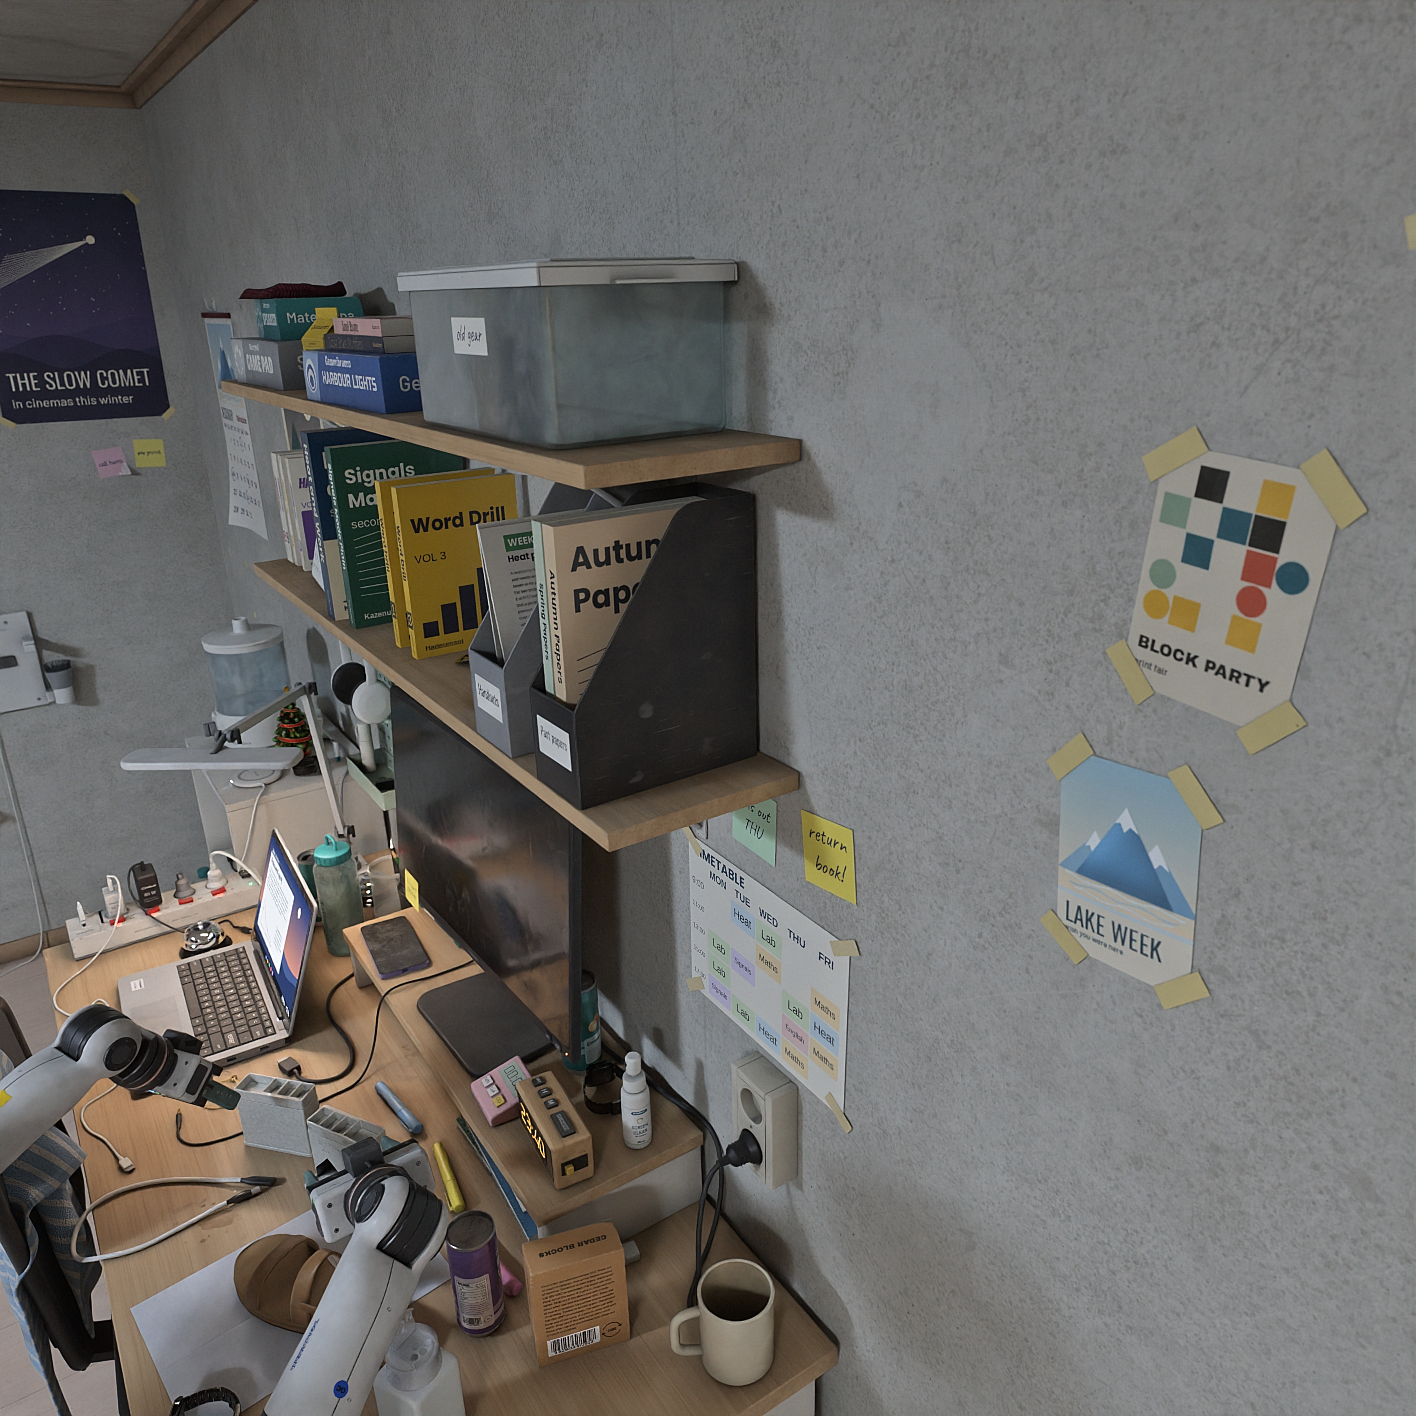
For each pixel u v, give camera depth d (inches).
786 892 42.49
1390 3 19.50
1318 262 21.44
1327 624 22.84
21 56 94.41
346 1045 65.56
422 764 60.33
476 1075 55.96
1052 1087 32.65
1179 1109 28.87
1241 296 22.83
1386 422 21.06
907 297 30.54
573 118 42.98
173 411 120.37
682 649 37.84
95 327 114.17
